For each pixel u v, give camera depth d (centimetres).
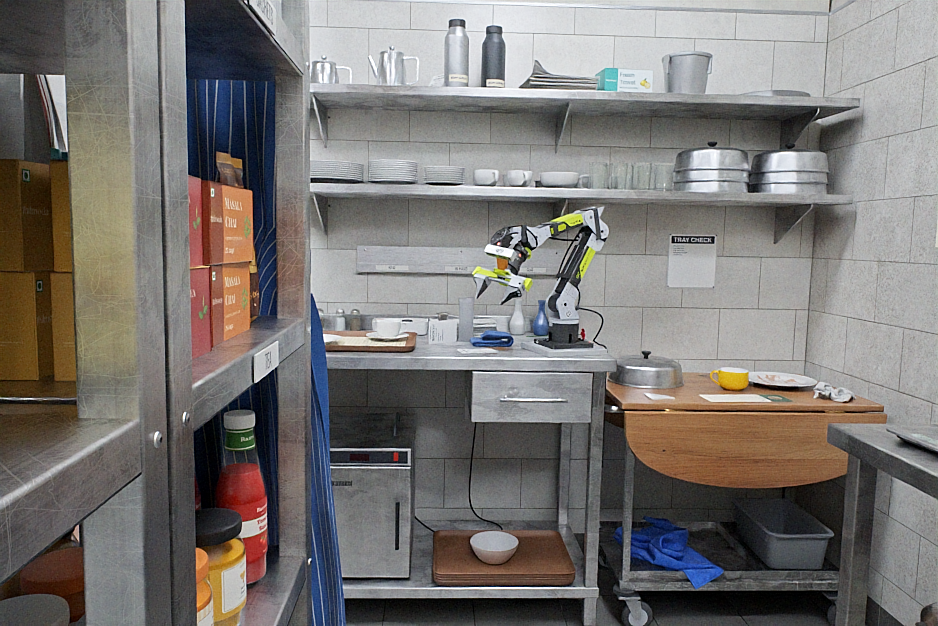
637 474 277.4
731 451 215.4
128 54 38.7
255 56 78.8
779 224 265.1
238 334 75.9
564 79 234.8
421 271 262.8
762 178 246.3
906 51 218.3
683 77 240.1
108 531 41.4
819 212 266.7
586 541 219.3
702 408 216.1
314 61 236.9
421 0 255.5
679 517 279.9
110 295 40.0
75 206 39.4
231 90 97.4
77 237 39.6
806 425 215.5
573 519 278.2
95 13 38.4
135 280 40.0
